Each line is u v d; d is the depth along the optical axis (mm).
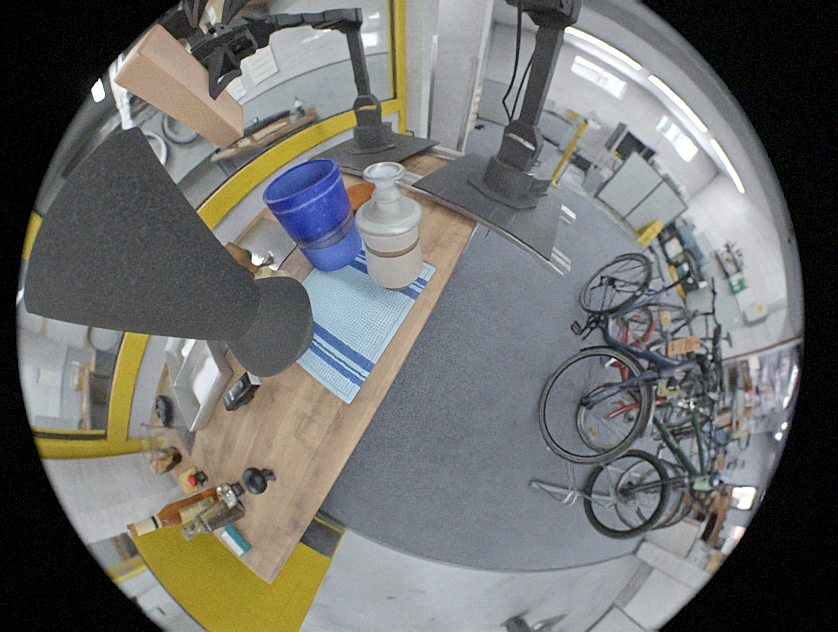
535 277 1269
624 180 1312
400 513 751
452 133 1470
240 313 135
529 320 1150
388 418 959
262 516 170
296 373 273
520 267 1294
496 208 342
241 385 220
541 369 1038
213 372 256
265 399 255
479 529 687
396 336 296
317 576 297
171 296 59
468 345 1096
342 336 292
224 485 153
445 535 683
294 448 230
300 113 760
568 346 1085
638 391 409
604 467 656
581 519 589
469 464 861
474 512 740
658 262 492
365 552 620
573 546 483
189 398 229
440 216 386
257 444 225
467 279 1243
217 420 230
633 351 507
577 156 2270
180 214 51
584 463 461
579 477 744
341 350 284
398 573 549
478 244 1354
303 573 283
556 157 2498
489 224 364
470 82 821
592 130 1689
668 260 1583
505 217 332
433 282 327
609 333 724
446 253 349
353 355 282
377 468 856
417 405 984
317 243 247
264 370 189
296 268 341
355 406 260
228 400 211
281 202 161
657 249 1767
